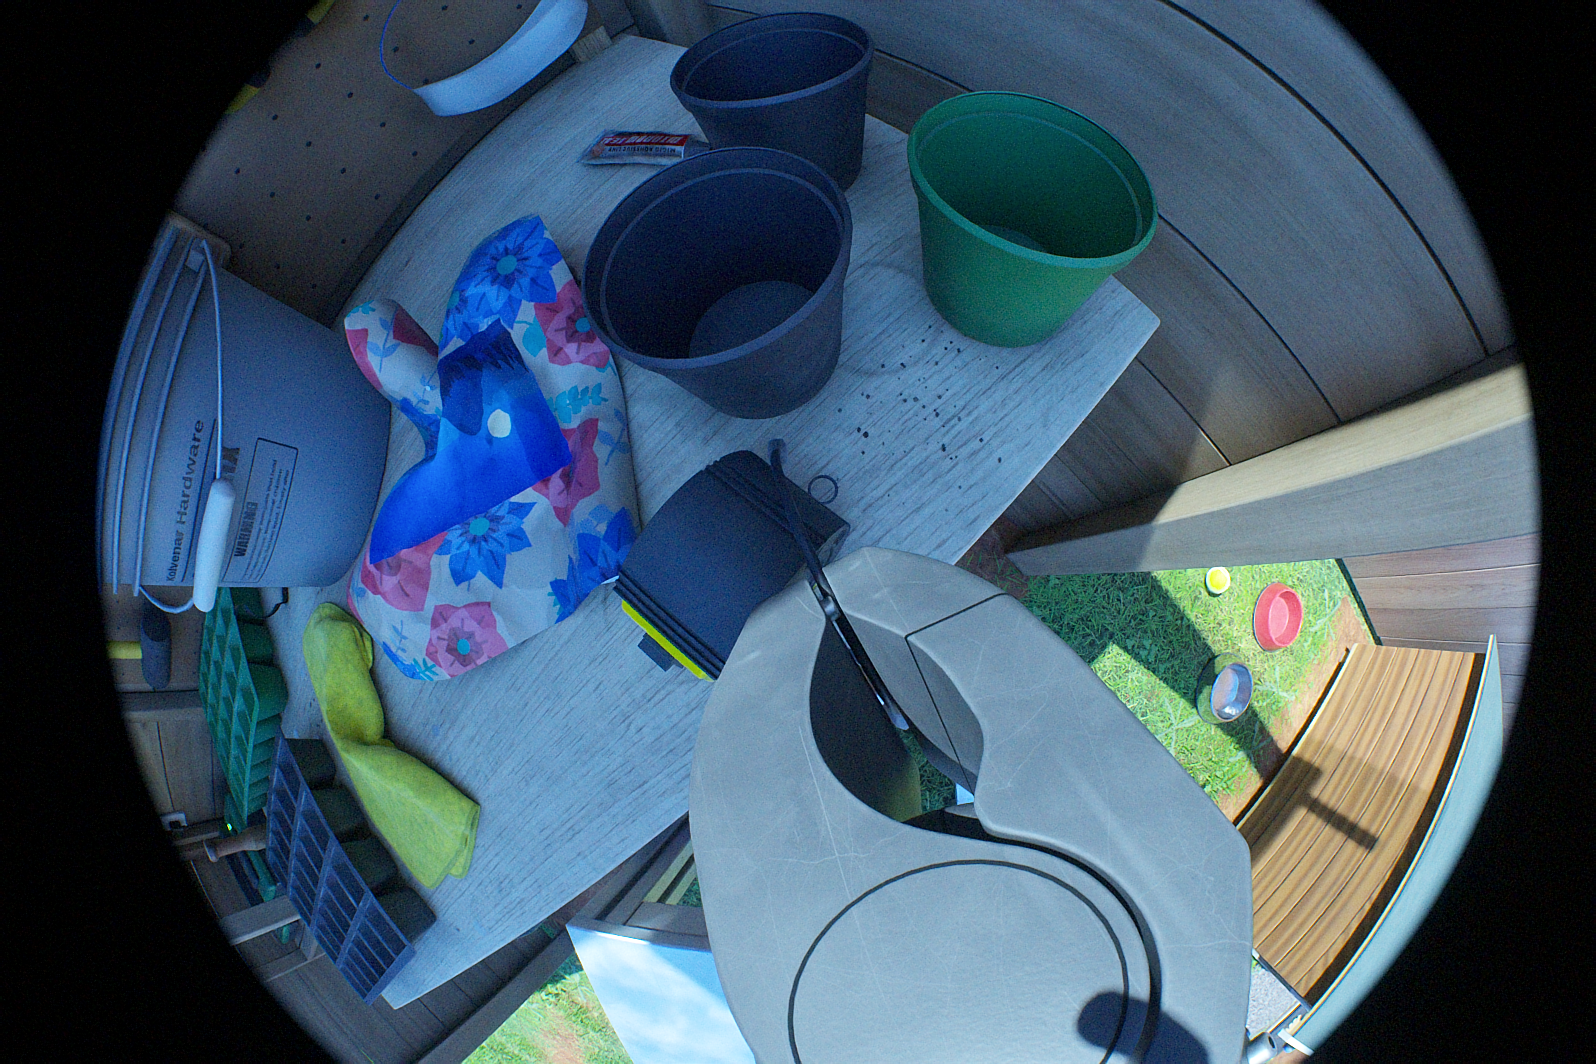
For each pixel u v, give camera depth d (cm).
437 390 22.0
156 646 15.3
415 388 21.5
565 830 22.4
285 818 22.1
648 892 29.5
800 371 18.8
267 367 15.2
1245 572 97.2
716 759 7.6
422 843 22.9
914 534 22.0
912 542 21.9
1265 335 21.3
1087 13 13.1
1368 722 62.2
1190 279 23.9
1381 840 36.4
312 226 20.8
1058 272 14.1
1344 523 18.8
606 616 23.3
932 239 17.2
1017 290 16.4
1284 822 69.3
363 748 20.8
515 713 23.4
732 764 7.3
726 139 18.8
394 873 22.8
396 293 29.0
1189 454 37.5
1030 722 5.8
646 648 15.8
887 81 28.7
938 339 22.8
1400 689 56.3
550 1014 104.0
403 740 24.4
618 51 29.7
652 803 22.0
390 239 31.0
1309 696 89.2
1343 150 7.9
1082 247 19.5
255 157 10.7
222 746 23.6
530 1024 103.9
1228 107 12.0
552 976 106.0
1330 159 9.0
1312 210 12.2
